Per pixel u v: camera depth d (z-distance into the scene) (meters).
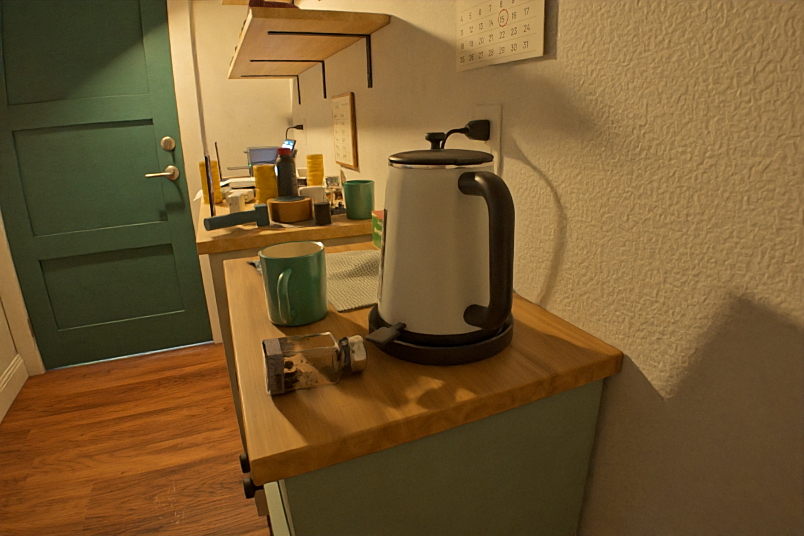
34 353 2.008
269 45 1.178
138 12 1.848
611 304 0.511
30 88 1.749
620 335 0.505
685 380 0.431
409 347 0.479
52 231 1.943
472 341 0.488
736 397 0.381
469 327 0.482
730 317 0.380
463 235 0.459
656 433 0.471
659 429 0.467
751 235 0.353
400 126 1.000
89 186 1.963
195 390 1.955
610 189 0.489
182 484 1.415
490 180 0.403
